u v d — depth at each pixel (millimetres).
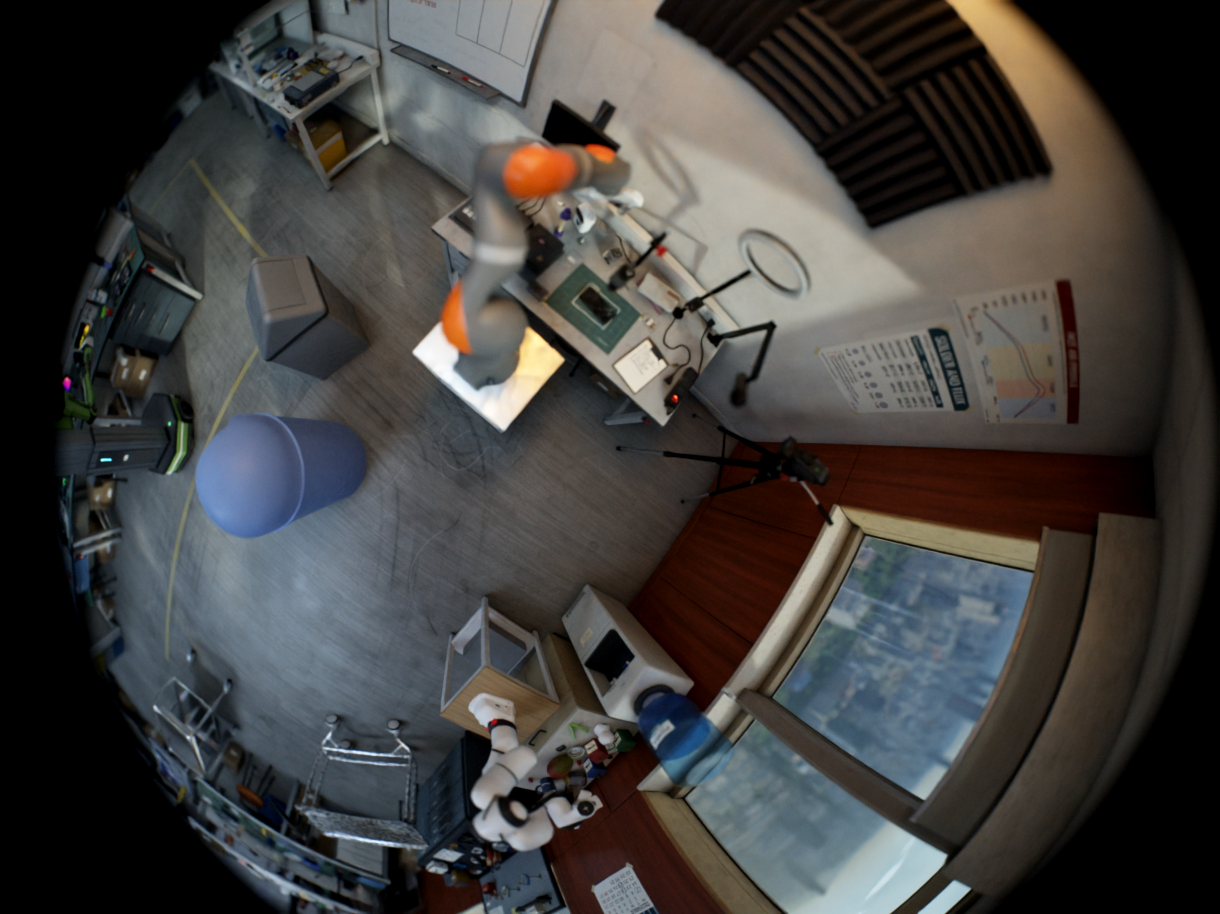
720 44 437
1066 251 284
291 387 1328
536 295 1192
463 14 443
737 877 639
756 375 1009
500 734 1020
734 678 1300
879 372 1165
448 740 1719
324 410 1439
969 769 371
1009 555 788
